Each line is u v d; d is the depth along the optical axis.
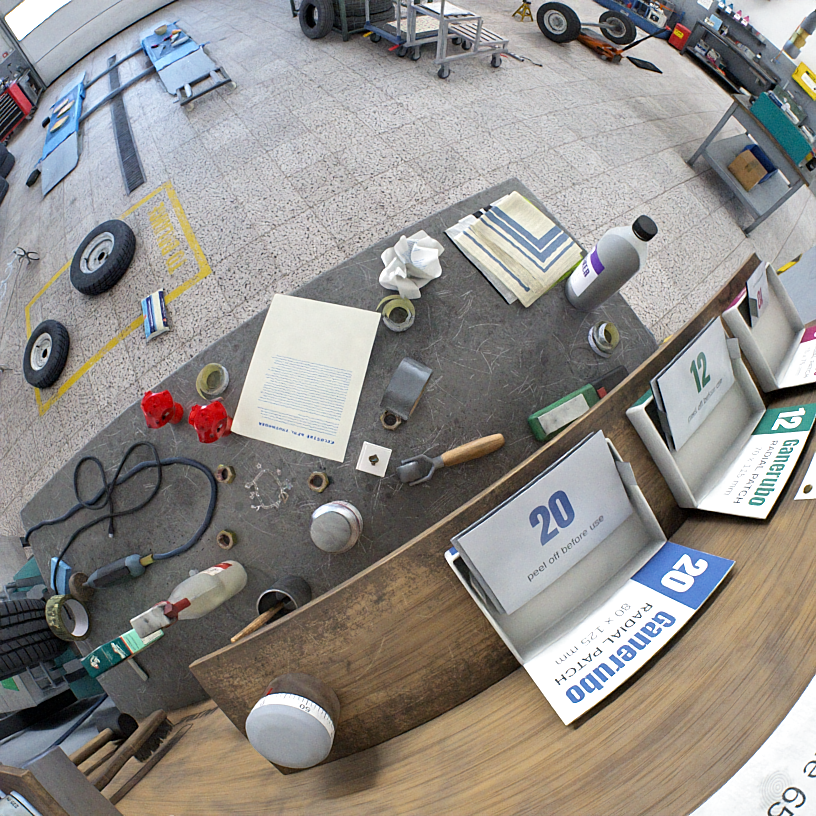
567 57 2.143
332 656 0.242
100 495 0.595
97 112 2.109
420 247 0.650
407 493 0.611
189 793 0.190
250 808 0.163
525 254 0.671
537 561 0.237
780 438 0.207
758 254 1.757
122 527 0.592
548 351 0.660
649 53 2.370
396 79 1.978
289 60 2.070
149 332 1.568
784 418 0.219
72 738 0.441
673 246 1.722
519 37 2.193
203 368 0.640
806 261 0.524
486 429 0.632
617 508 0.247
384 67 2.016
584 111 1.952
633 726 0.117
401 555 0.258
